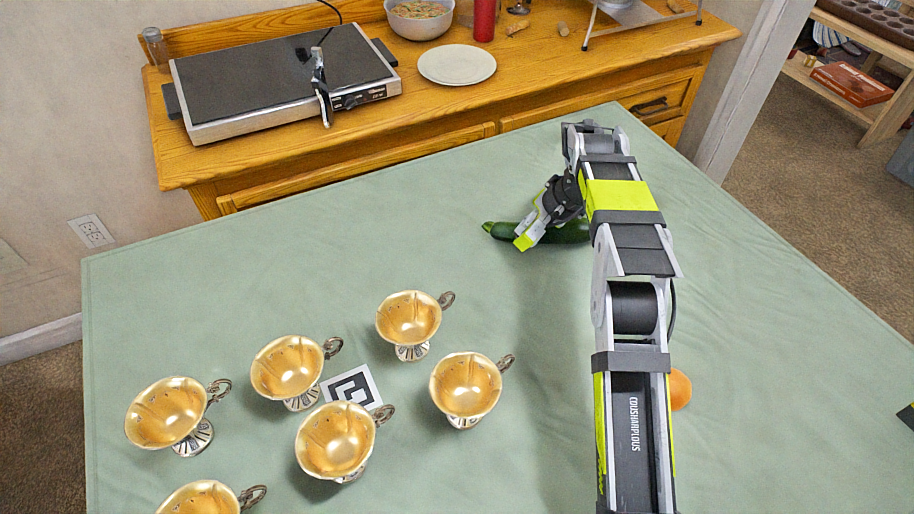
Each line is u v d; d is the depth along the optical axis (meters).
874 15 2.272
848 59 2.949
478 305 0.837
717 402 0.733
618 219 0.541
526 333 0.803
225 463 0.667
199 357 0.767
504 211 0.980
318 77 0.960
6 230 1.342
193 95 1.024
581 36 1.321
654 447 0.514
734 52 1.545
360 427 0.641
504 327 0.810
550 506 0.639
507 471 0.666
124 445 0.680
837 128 2.514
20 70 1.119
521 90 1.165
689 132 1.806
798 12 1.404
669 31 1.347
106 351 0.771
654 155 1.100
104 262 0.883
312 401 0.716
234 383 0.740
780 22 1.399
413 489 0.650
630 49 1.281
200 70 1.086
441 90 1.145
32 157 1.249
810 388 0.750
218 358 0.766
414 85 1.157
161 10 1.158
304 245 0.916
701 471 0.670
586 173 0.618
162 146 1.000
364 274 0.875
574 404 0.728
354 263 0.890
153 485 0.648
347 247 0.914
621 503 0.508
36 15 1.066
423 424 0.705
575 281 0.872
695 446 0.691
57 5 1.070
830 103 2.657
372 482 0.654
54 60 1.134
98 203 1.402
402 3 1.317
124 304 0.827
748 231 0.956
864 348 0.795
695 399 0.736
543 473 0.665
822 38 3.014
